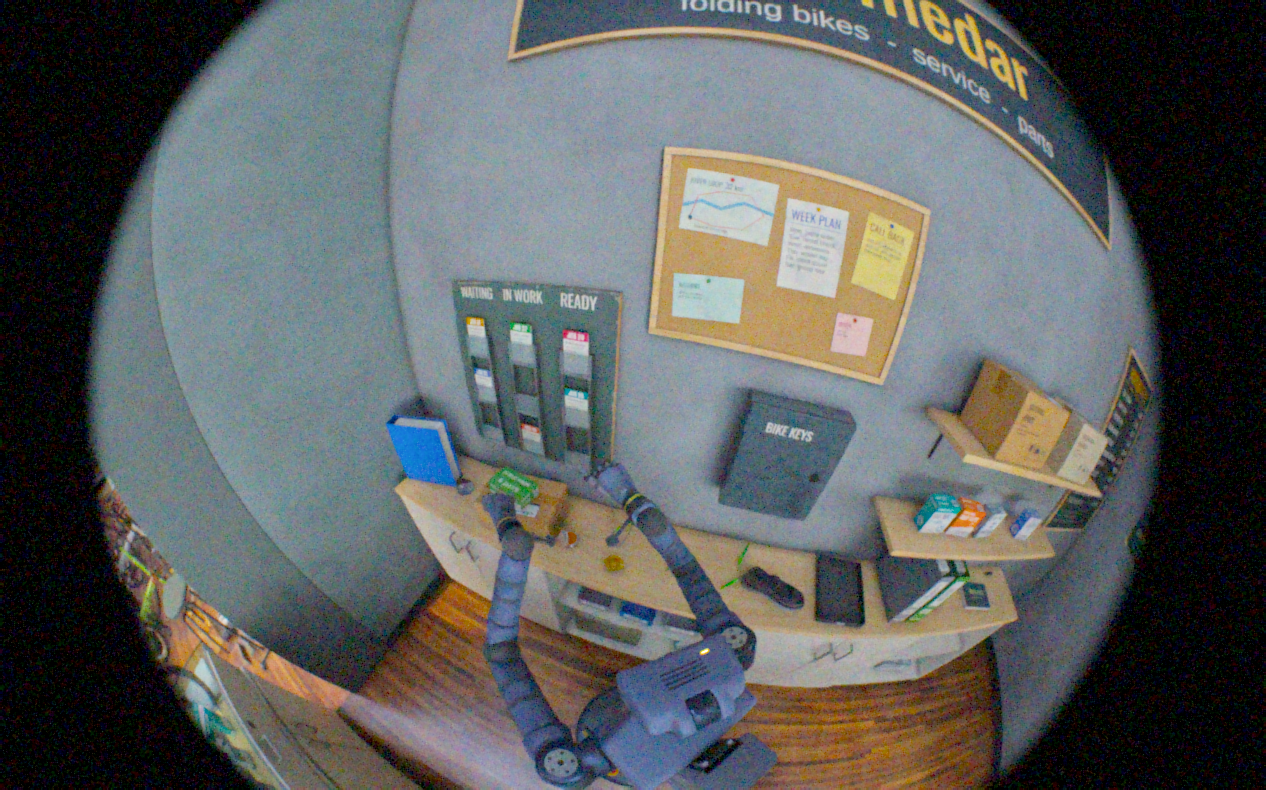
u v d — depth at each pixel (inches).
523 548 23.58
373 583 42.70
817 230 22.30
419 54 20.57
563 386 37.95
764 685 45.92
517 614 23.62
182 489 9.94
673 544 28.66
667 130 22.30
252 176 12.32
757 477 33.16
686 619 45.84
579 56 19.63
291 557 26.29
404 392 48.34
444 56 20.81
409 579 52.59
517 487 41.20
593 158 25.49
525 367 39.56
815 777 23.42
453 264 36.26
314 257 26.06
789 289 25.78
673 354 33.22
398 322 43.83
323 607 30.42
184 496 10.09
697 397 34.73
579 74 20.84
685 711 10.67
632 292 31.34
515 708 16.51
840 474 33.12
